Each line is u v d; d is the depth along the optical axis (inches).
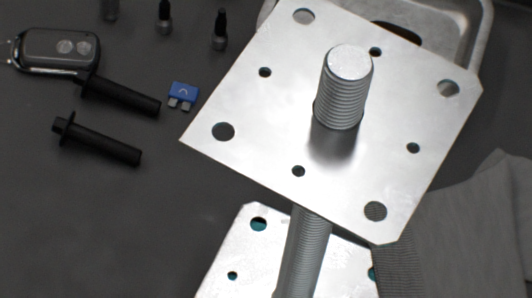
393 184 24.02
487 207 33.17
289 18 25.84
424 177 24.16
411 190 23.98
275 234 32.64
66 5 36.25
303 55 25.39
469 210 33.20
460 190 33.56
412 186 24.03
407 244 32.77
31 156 33.61
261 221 33.17
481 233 32.89
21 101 34.47
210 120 24.43
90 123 34.29
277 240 32.56
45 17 35.98
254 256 32.27
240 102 24.70
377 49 25.70
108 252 32.35
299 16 36.21
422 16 36.57
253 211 32.94
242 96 24.77
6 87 34.66
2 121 34.10
